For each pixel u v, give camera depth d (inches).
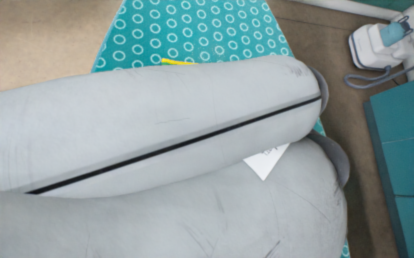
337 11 72.68
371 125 63.32
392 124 56.42
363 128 63.65
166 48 12.05
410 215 52.66
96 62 10.95
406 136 53.50
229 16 13.78
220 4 13.81
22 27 44.24
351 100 64.92
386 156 57.76
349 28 72.35
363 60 65.15
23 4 45.34
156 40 12.00
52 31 45.70
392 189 58.12
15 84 41.52
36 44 44.23
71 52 45.78
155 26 12.18
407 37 63.87
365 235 55.32
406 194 53.47
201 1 13.46
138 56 11.50
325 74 64.42
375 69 68.54
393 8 73.88
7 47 42.62
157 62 11.72
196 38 12.73
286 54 14.36
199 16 13.15
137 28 11.86
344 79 65.42
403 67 75.52
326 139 2.16
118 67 11.07
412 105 52.33
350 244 53.51
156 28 12.17
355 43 67.07
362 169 60.00
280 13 65.14
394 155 55.98
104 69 10.85
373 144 62.78
